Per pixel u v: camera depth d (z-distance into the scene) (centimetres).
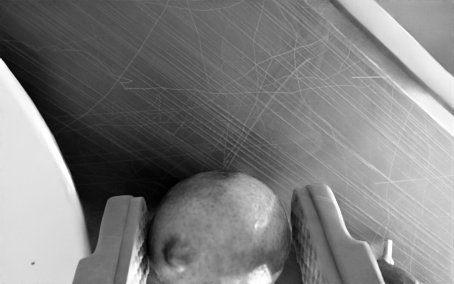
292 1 15.1
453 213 19.1
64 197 13.0
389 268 16.8
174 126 15.5
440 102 37.3
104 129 15.1
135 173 15.7
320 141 16.8
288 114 16.2
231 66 15.3
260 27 15.1
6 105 12.0
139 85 14.9
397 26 33.6
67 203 13.1
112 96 14.8
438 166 18.2
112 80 14.7
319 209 13.2
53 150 12.5
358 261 11.3
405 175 18.0
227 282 12.6
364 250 11.7
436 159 18.1
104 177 15.5
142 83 14.9
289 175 17.0
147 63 14.7
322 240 12.1
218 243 12.4
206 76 15.2
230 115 15.8
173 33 14.6
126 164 15.6
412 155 17.8
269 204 13.6
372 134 17.2
